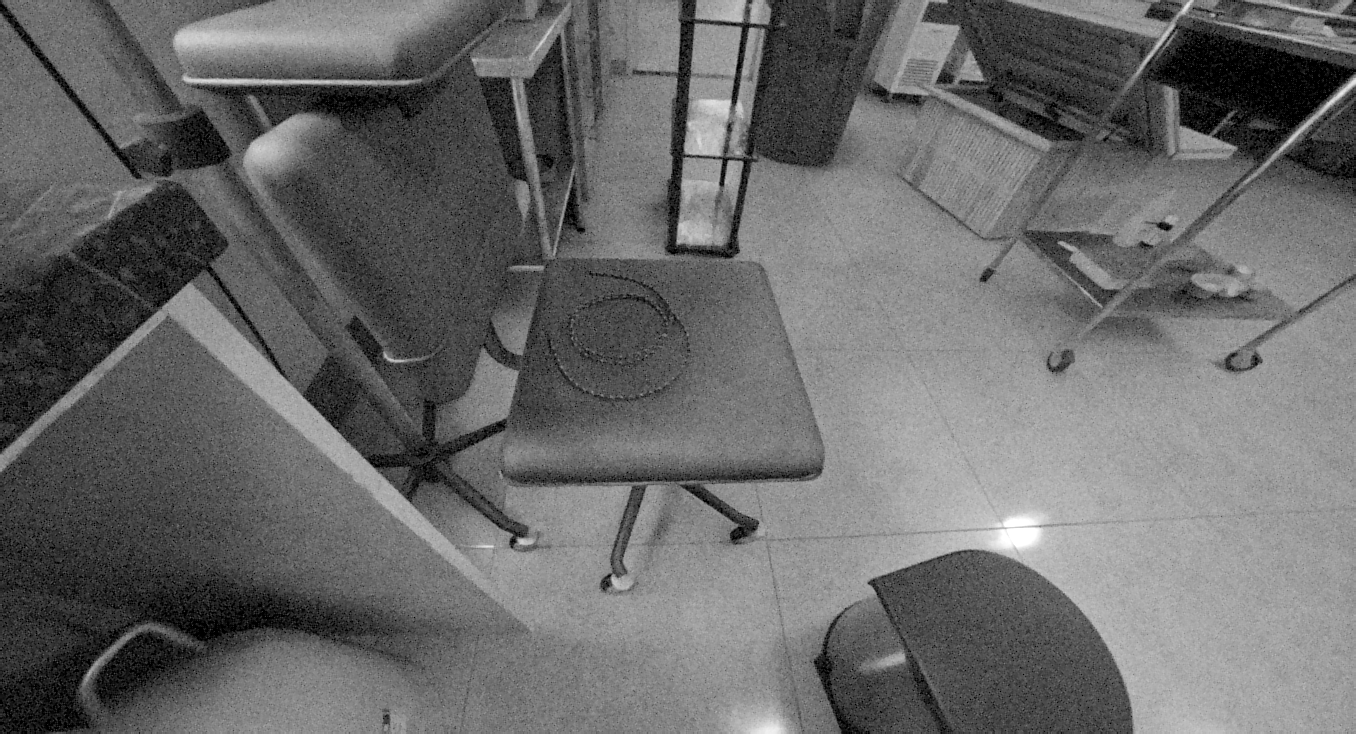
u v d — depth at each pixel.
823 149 2.198
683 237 1.635
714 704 0.729
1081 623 0.527
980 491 1.033
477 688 0.725
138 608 0.558
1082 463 1.102
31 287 0.108
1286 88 0.820
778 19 1.061
